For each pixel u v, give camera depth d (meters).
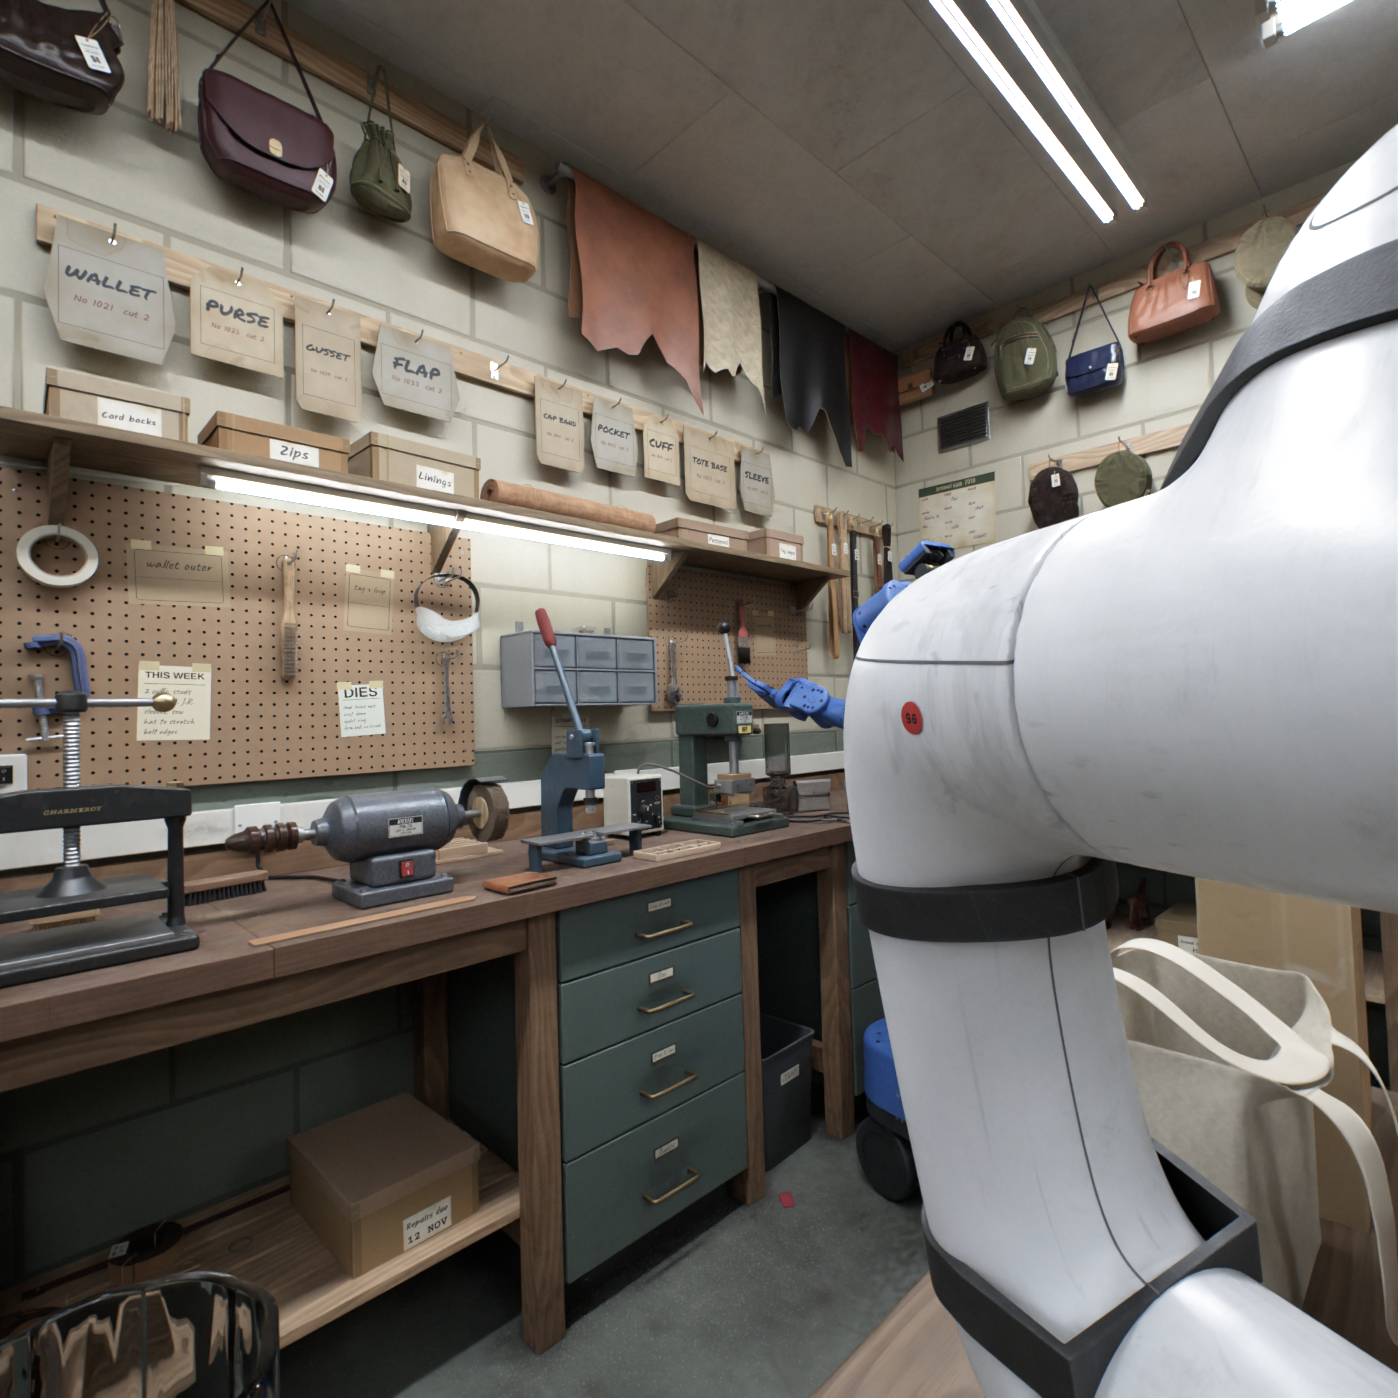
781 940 2.331
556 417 2.170
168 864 1.157
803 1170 1.960
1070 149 2.233
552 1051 1.460
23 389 1.394
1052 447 3.028
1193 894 2.676
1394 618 0.094
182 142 1.590
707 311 2.531
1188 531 0.124
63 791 1.061
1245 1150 0.446
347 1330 1.483
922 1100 0.214
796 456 3.021
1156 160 2.348
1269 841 0.115
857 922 2.179
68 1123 1.392
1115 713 0.129
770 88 2.032
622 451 2.335
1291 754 0.105
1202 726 0.115
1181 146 2.292
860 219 2.586
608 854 1.658
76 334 1.418
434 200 1.884
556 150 2.230
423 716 1.874
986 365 3.163
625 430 2.349
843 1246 1.677
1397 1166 0.703
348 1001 1.744
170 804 1.147
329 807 1.347
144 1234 1.356
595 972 1.545
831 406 2.992
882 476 3.464
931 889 0.201
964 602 0.170
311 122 1.647
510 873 1.584
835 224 2.608
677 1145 1.663
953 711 0.166
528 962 1.438
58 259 1.405
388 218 1.824
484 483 1.933
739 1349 1.413
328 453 1.581
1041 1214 0.206
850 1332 1.445
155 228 1.551
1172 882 2.722
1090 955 0.219
